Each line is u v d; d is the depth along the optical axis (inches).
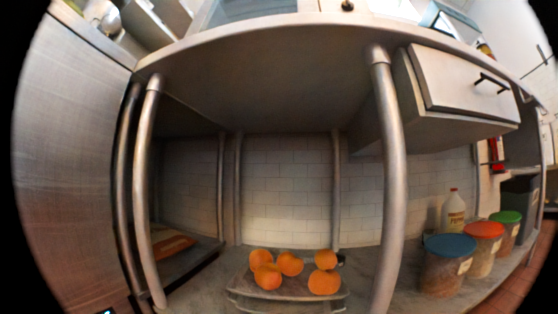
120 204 10.46
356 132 24.11
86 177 6.20
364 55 10.37
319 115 25.65
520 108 8.55
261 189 34.82
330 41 10.22
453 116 8.02
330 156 34.27
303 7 13.76
